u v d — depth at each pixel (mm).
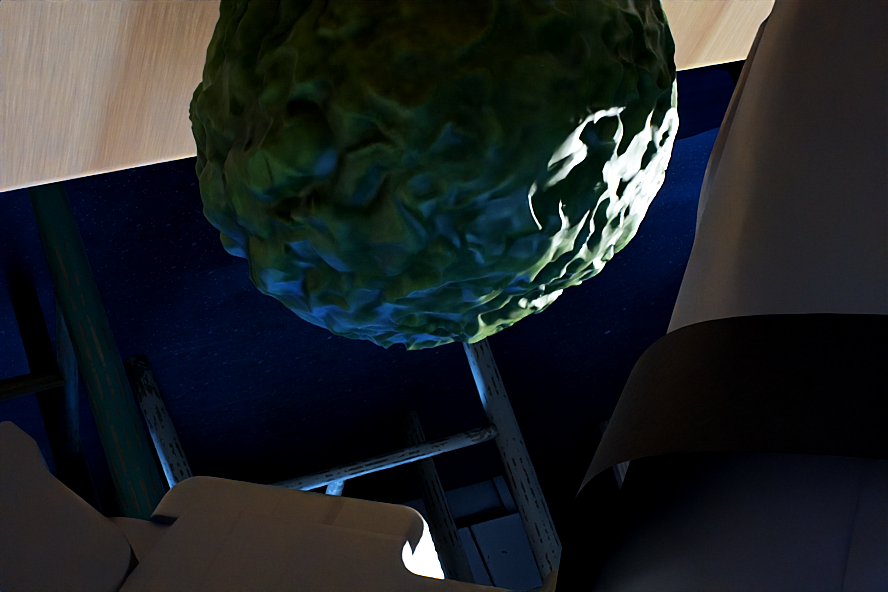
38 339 1864
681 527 114
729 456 114
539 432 2802
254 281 250
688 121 2102
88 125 277
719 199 126
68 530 153
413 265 228
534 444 2837
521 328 2454
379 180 222
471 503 2859
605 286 2443
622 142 231
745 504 112
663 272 2476
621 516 120
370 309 236
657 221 2335
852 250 117
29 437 163
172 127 286
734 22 324
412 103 217
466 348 2227
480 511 2855
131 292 1988
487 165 219
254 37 232
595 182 229
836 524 109
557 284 243
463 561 2444
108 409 1431
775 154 125
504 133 218
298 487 2086
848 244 117
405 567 142
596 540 130
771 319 113
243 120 231
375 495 2765
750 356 111
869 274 115
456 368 2484
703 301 121
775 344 111
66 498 156
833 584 107
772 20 136
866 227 117
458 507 2849
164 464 2061
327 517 152
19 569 151
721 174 128
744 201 124
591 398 2765
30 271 1874
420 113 217
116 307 2003
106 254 1903
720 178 128
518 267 229
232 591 144
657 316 2595
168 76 275
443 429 2647
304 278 237
